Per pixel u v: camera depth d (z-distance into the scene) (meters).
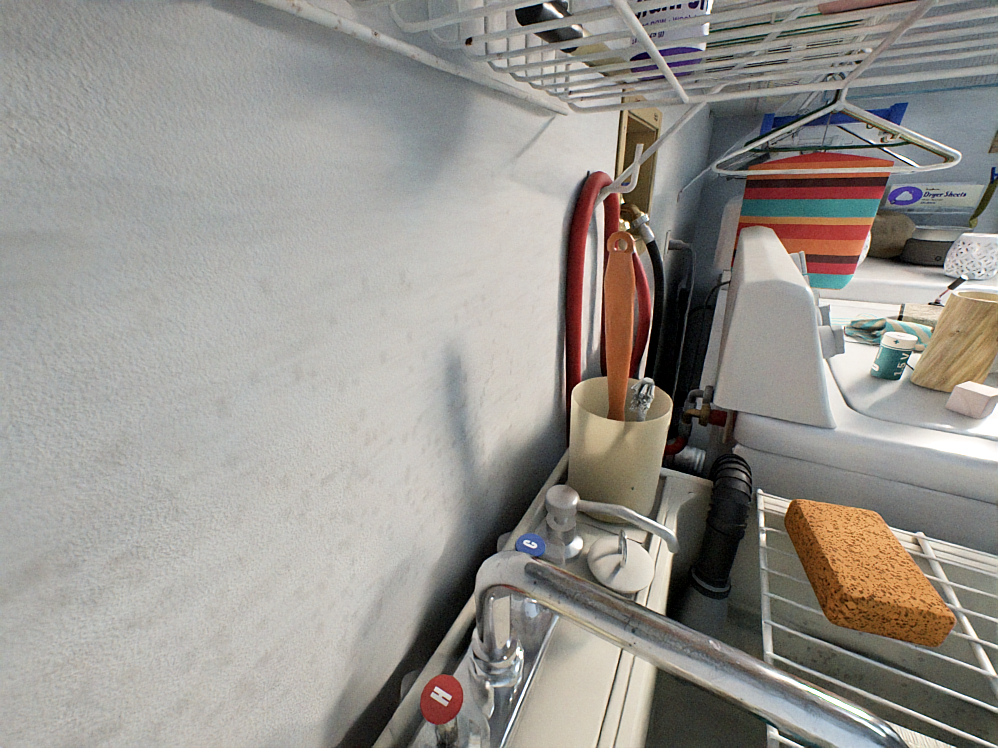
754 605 0.446
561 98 0.335
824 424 0.458
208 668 0.167
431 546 0.307
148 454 0.134
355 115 0.180
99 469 0.124
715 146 1.791
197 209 0.134
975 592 0.314
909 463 0.428
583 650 0.287
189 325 0.138
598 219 0.532
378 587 0.258
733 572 0.446
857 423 0.466
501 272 0.326
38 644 0.119
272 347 0.166
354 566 0.234
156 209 0.125
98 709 0.135
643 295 0.651
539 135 0.340
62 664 0.125
